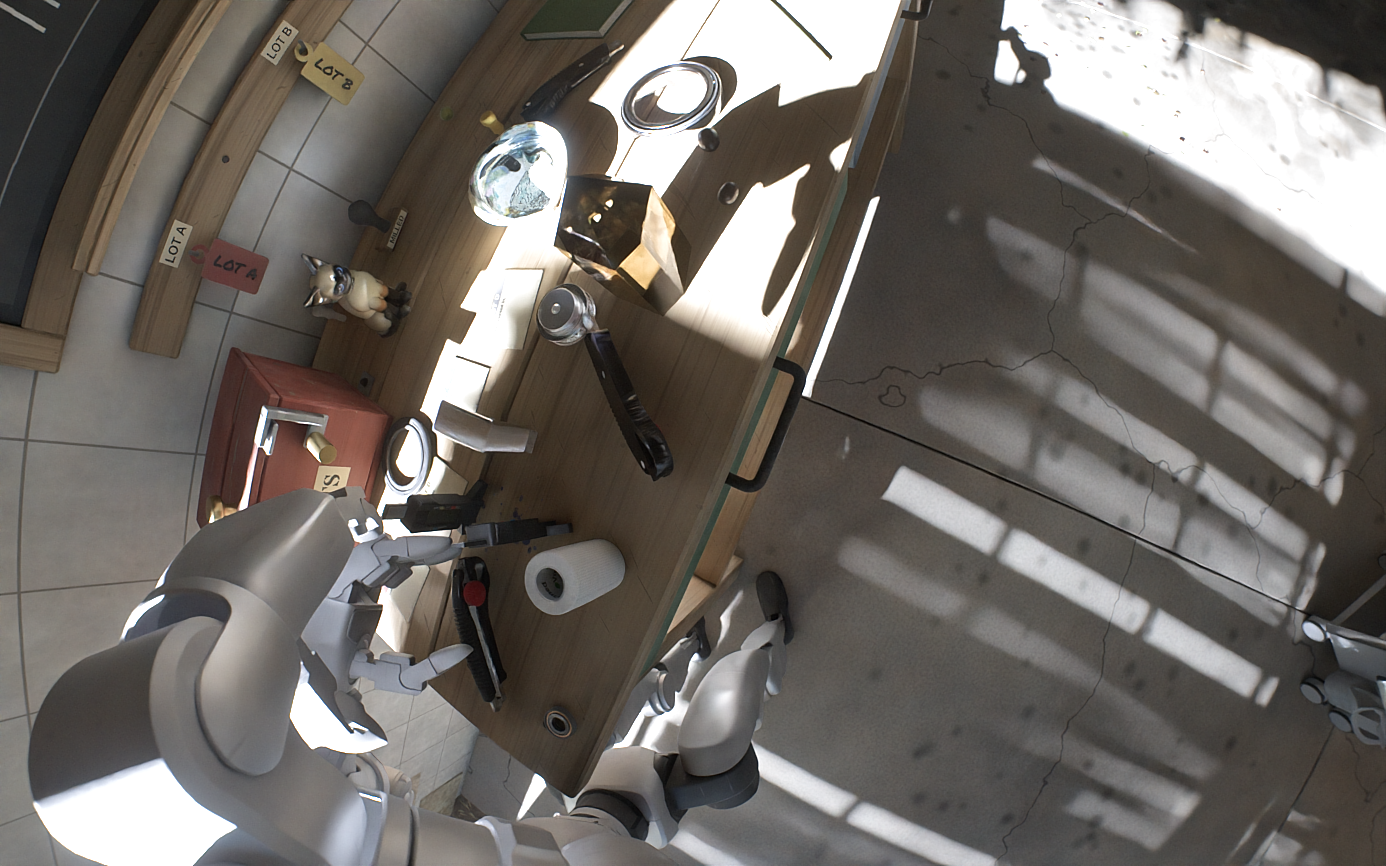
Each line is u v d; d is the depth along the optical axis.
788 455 1.160
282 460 0.329
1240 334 0.778
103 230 0.197
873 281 1.149
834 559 1.089
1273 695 0.602
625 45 0.427
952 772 0.898
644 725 1.168
